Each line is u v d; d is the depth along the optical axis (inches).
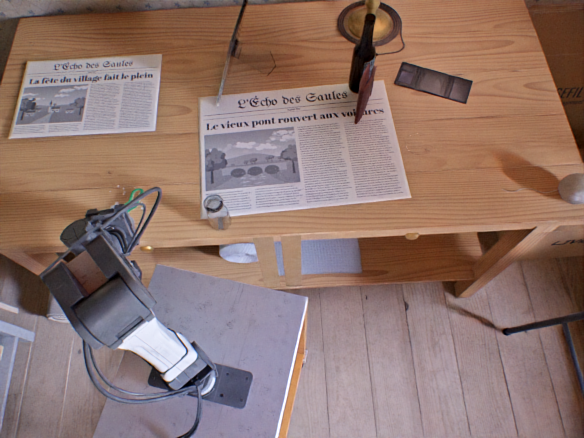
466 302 70.81
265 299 38.63
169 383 30.25
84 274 24.79
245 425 34.66
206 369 33.45
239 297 38.75
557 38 59.53
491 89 48.24
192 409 35.22
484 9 53.02
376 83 48.93
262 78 49.62
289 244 44.05
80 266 24.82
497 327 69.10
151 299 23.37
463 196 43.16
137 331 24.41
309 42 51.58
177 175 44.89
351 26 51.83
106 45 52.19
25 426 65.07
